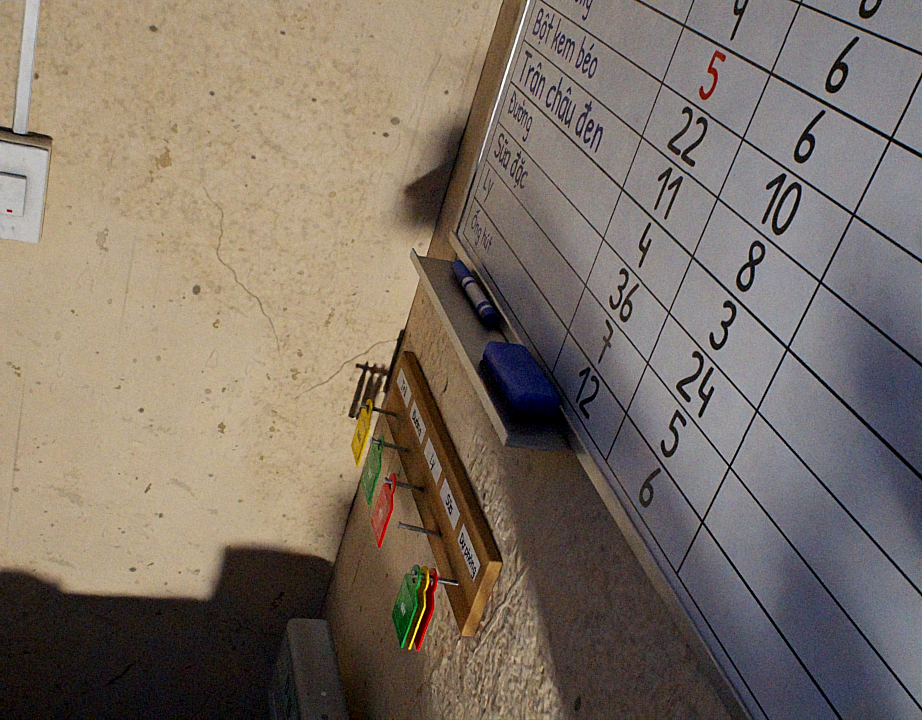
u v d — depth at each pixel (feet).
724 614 2.306
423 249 4.677
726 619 2.297
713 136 2.583
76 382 4.610
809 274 2.180
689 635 2.400
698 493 2.454
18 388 4.559
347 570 5.282
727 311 2.436
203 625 5.514
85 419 4.716
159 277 4.449
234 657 5.685
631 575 2.758
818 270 2.156
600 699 2.827
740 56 2.516
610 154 3.084
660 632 2.599
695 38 2.719
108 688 5.585
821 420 2.091
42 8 3.804
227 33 4.002
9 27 3.811
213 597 5.431
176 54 3.997
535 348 3.407
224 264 4.488
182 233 4.372
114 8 3.862
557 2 3.590
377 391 5.011
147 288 4.461
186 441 4.902
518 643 3.339
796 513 2.126
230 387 4.808
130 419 4.771
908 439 1.872
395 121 4.340
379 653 4.640
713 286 2.502
